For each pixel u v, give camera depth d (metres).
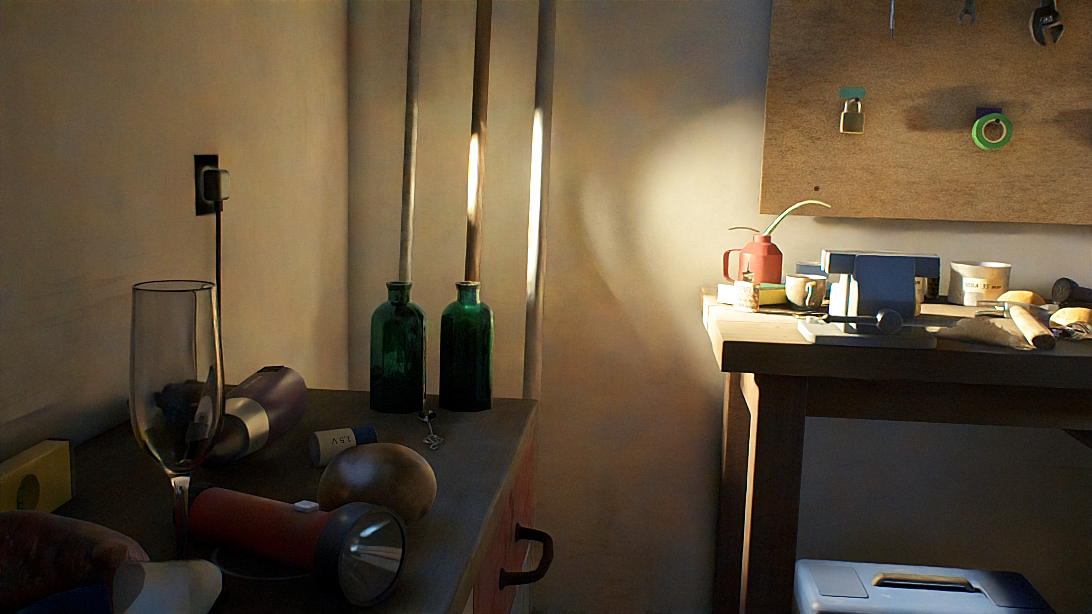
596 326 2.021
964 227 1.931
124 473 0.978
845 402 1.475
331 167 1.910
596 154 1.970
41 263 0.995
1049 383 1.390
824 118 1.888
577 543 2.092
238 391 1.048
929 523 2.023
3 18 0.920
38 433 1.002
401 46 1.971
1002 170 1.874
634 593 2.098
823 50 1.870
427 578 0.761
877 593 1.732
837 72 1.873
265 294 1.598
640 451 2.052
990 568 2.026
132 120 1.160
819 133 1.892
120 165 1.138
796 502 1.481
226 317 1.449
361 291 2.051
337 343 1.995
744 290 1.672
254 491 0.938
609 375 2.033
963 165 1.879
